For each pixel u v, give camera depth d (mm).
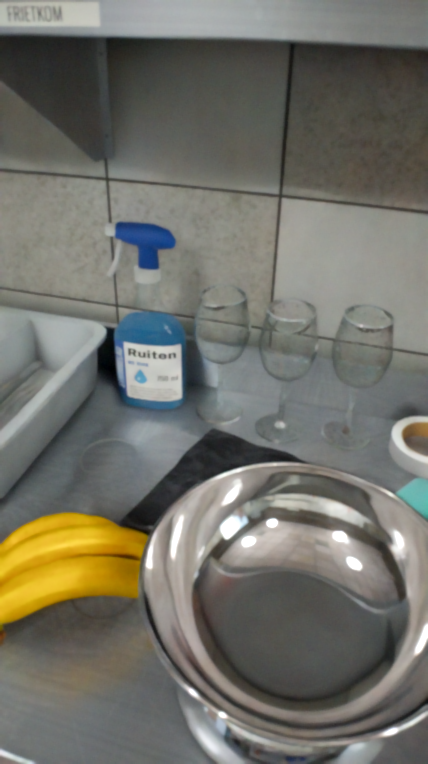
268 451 758
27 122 786
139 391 830
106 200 816
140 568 428
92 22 413
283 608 490
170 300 875
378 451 779
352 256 757
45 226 868
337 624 478
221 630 470
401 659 436
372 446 788
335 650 458
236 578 511
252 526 536
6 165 831
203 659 439
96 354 852
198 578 496
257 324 854
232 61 671
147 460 754
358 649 458
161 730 470
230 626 474
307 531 537
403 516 493
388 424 830
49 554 521
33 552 517
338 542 528
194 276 841
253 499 536
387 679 426
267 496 539
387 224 722
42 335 885
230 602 493
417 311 772
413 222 711
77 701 488
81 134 707
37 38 584
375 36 369
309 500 538
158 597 446
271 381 863
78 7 410
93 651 528
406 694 400
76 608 566
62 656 523
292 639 465
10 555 515
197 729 446
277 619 481
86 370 828
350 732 380
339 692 427
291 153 709
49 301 943
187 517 501
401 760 452
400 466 754
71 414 816
